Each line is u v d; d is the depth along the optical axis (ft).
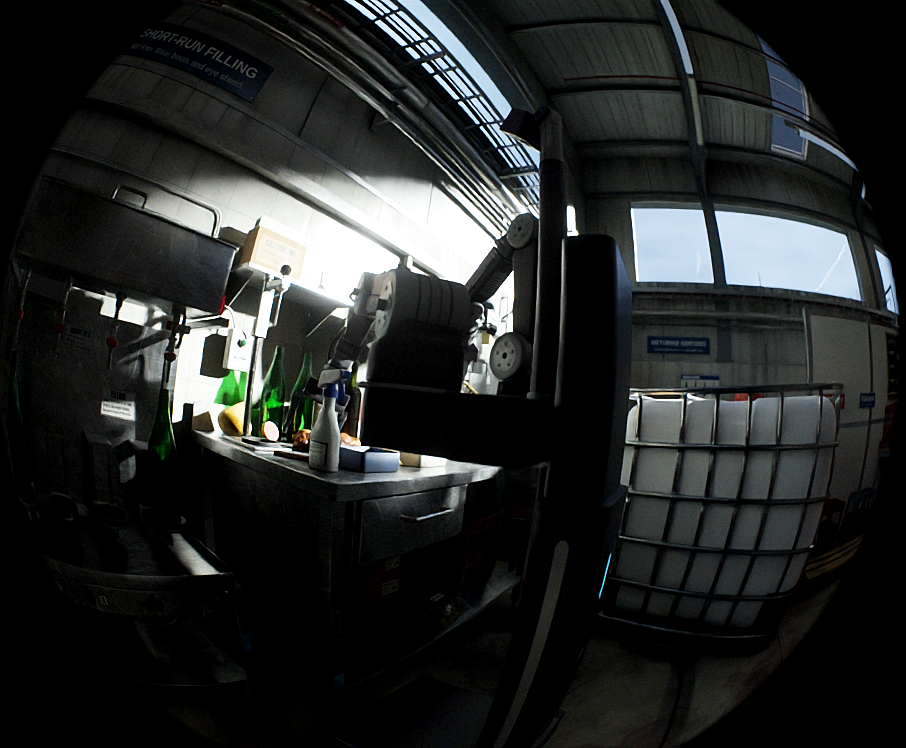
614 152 19.272
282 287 3.533
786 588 2.544
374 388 1.801
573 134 18.437
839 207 10.625
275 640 2.934
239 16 2.603
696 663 2.947
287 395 4.889
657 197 18.189
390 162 6.399
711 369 15.865
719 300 15.958
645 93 13.480
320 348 5.369
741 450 3.886
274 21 3.498
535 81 14.087
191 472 3.607
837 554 2.958
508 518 11.128
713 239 16.334
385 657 3.128
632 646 4.118
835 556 2.961
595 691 3.055
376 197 6.173
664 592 4.177
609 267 1.714
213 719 1.388
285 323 4.832
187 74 2.703
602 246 1.728
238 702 2.020
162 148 2.866
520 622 1.569
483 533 9.989
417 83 6.866
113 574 1.291
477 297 3.337
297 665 2.579
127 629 1.432
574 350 1.725
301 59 4.272
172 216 3.248
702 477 4.355
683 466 4.633
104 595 1.119
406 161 6.782
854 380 4.867
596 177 20.113
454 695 2.444
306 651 2.903
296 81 4.333
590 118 16.822
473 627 5.238
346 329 3.100
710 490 4.204
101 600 1.060
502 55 10.758
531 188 10.666
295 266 4.373
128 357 2.619
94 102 1.396
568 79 13.361
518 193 11.047
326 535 2.509
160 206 3.075
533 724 1.341
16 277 0.994
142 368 2.763
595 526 1.516
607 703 2.686
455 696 2.427
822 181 11.145
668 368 17.010
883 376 3.781
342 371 2.845
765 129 11.201
